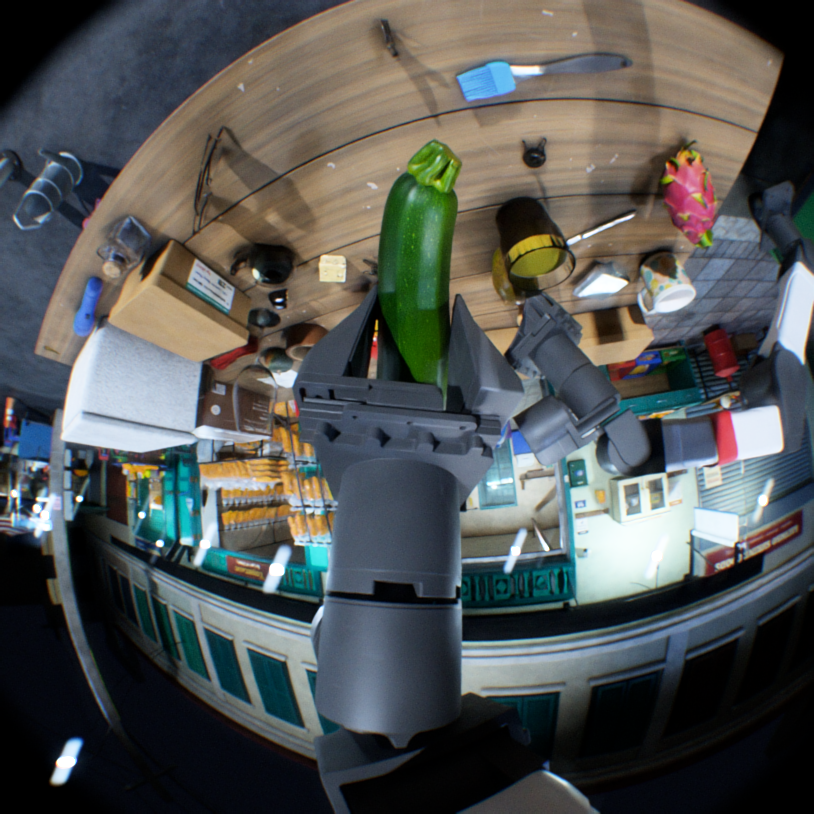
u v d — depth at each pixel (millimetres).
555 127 193
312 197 276
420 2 74
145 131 403
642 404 2495
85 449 6013
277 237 327
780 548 1775
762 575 1818
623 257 392
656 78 95
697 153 150
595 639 2469
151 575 4887
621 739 1781
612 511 2877
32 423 2096
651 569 2543
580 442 275
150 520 5213
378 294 153
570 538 2905
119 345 387
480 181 275
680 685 1825
